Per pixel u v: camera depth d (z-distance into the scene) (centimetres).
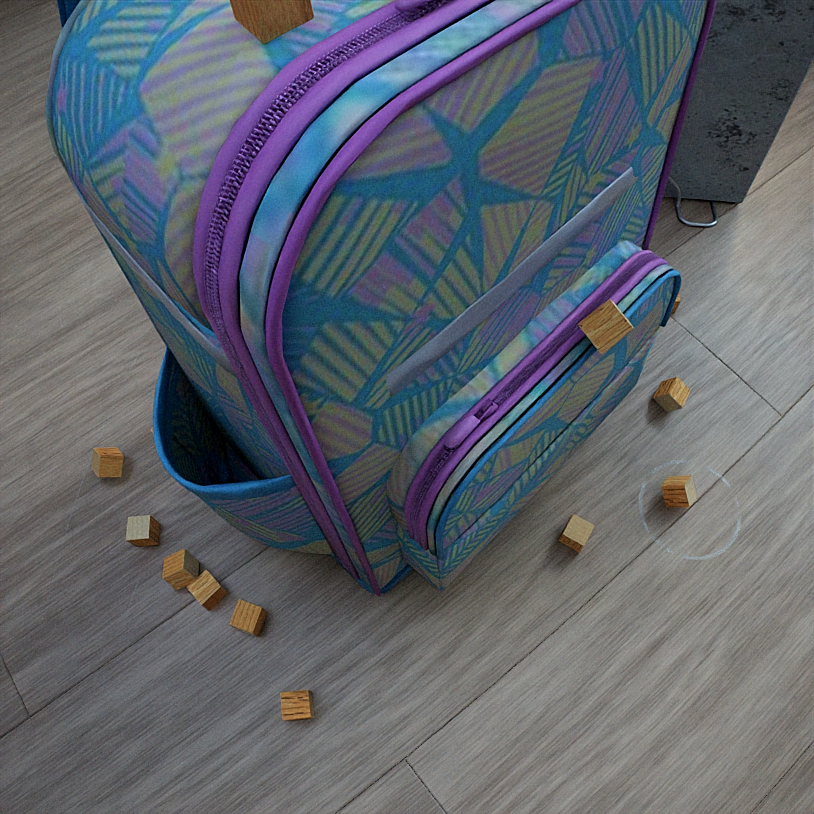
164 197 21.6
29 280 67.4
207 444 49.8
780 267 65.6
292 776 45.3
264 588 51.8
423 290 25.7
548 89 23.1
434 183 21.8
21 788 44.7
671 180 66.2
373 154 19.1
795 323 62.3
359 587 51.7
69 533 54.2
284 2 19.6
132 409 59.7
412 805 44.2
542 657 48.8
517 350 35.1
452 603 50.9
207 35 20.8
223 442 53.3
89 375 61.5
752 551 52.0
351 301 22.6
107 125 22.8
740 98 57.7
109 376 61.4
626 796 43.9
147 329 63.8
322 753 46.0
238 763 45.7
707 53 54.1
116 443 58.1
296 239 18.8
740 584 50.8
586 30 22.8
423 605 50.9
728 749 45.0
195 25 21.0
